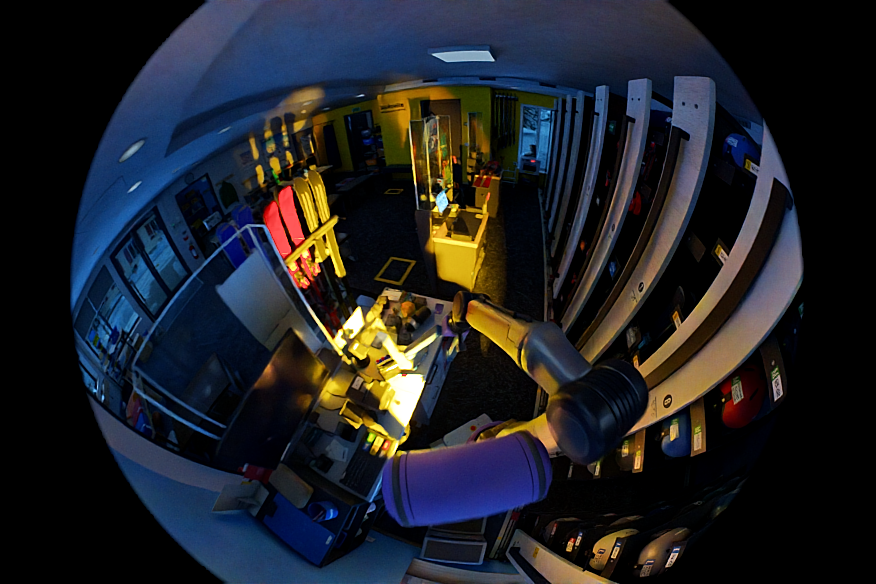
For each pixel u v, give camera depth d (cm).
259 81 91.6
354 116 602.1
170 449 35.6
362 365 118.4
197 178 297.9
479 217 238.4
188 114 57.0
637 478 89.1
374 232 382.6
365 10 46.1
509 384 186.0
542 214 406.5
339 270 190.5
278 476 53.3
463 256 218.6
